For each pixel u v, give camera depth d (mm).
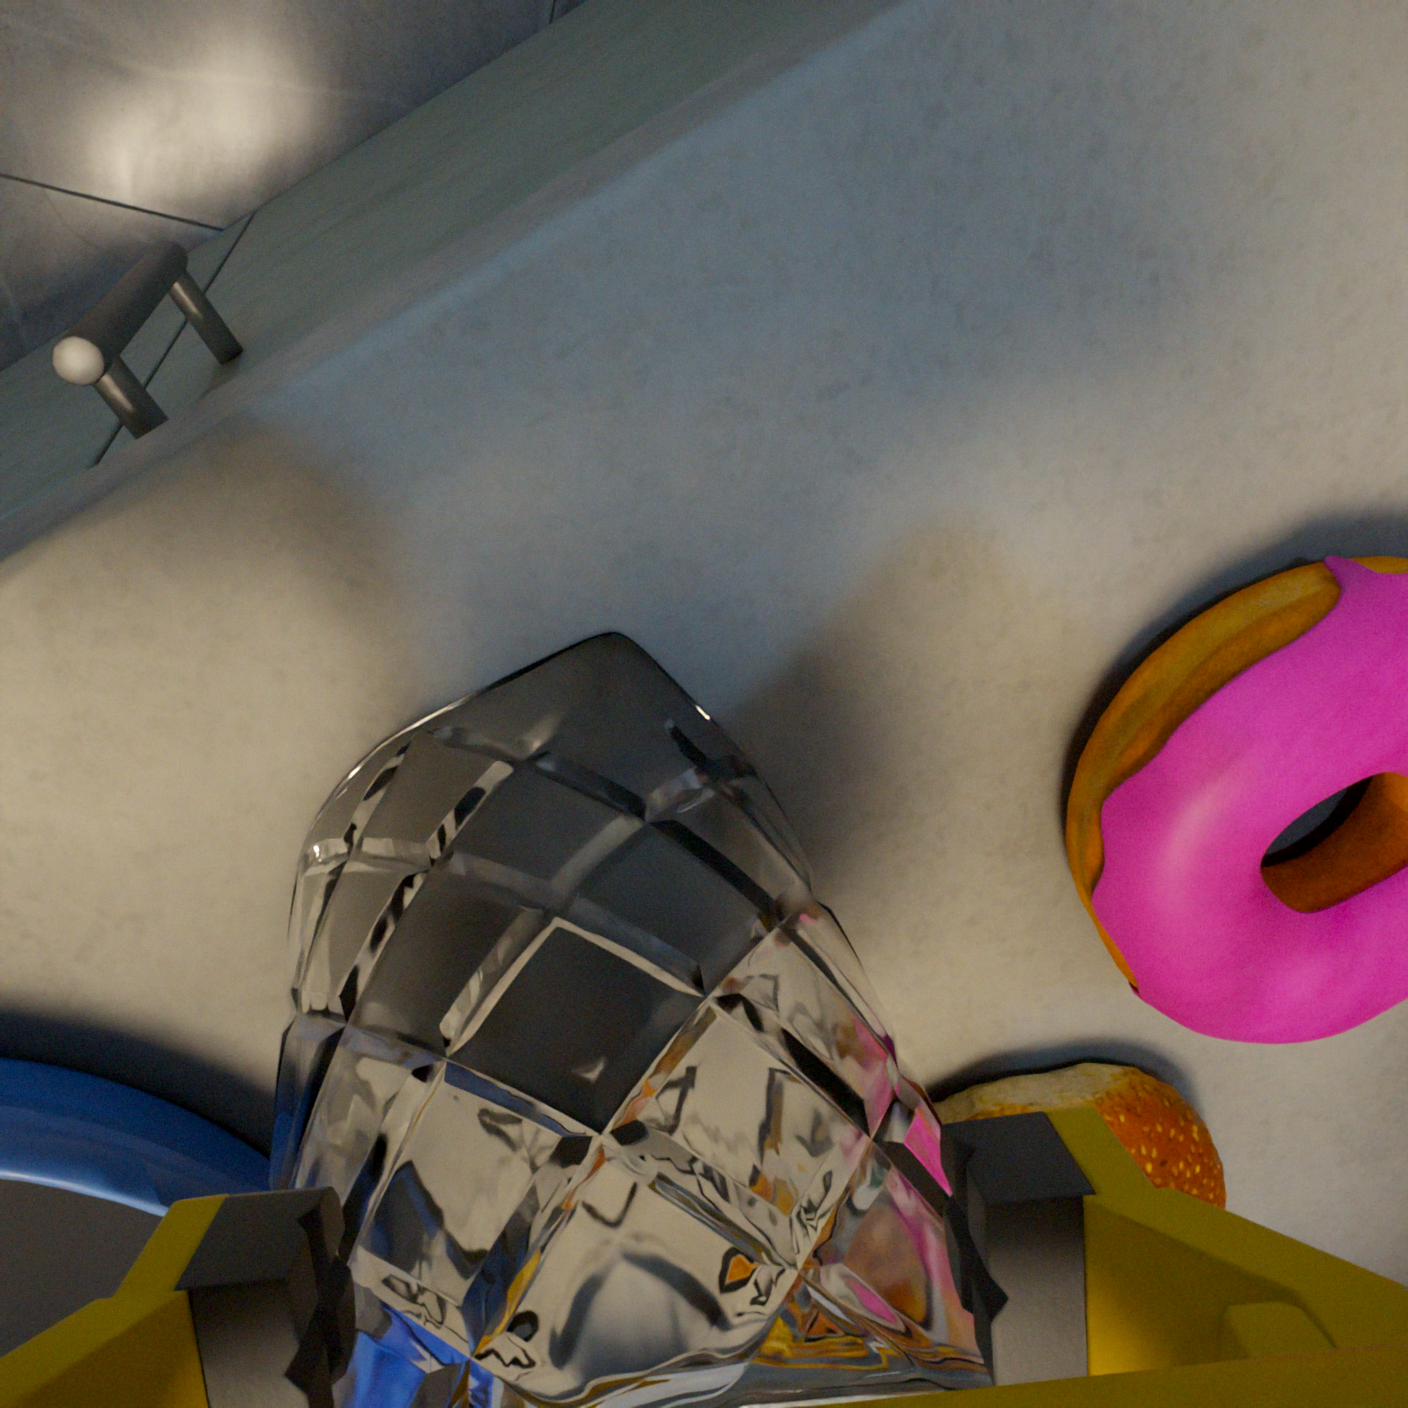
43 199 952
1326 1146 333
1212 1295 97
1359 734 217
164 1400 103
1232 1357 88
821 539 221
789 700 235
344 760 221
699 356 202
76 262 975
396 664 215
